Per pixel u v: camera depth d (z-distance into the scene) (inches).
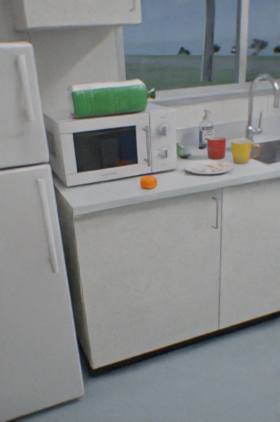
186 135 84.58
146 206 61.77
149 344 72.03
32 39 68.38
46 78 71.37
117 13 60.55
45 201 50.71
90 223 59.34
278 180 69.47
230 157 75.65
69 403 68.30
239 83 90.11
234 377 71.75
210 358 76.31
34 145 50.14
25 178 51.18
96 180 64.32
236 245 71.23
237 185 66.66
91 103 59.76
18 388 62.23
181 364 75.26
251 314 79.00
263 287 77.53
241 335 81.77
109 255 62.46
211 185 63.32
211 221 67.34
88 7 58.82
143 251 64.50
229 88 89.64
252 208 69.57
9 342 58.77
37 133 49.76
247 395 68.01
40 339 60.53
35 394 63.82
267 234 73.01
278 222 72.95
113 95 60.55
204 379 71.67
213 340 80.82
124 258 63.66
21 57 43.95
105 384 71.73
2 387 61.09
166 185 62.77
